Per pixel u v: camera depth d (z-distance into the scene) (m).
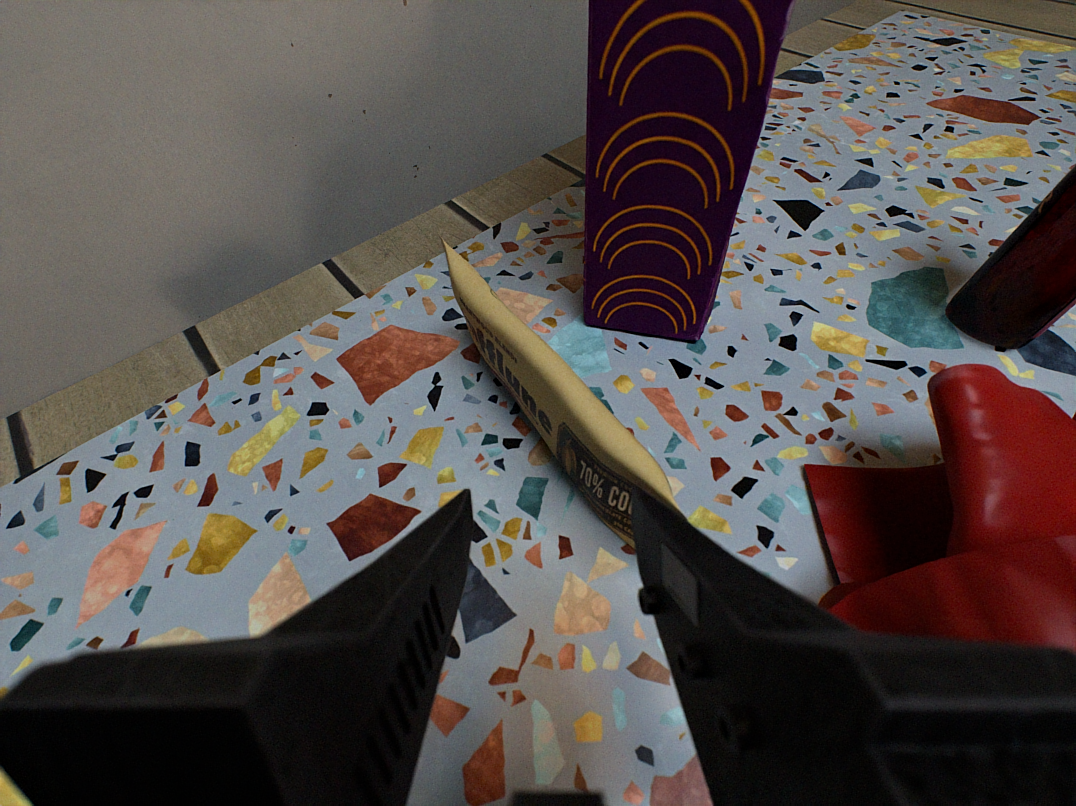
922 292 0.262
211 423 0.238
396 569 0.087
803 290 0.268
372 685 0.071
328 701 0.060
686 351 0.247
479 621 0.178
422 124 0.379
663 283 0.224
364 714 0.069
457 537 0.108
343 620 0.073
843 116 0.375
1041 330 0.219
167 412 0.244
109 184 0.280
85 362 0.328
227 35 0.274
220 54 0.277
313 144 0.337
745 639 0.068
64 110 0.251
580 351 0.251
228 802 0.051
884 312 0.255
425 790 0.151
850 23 0.482
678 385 0.235
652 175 0.185
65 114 0.252
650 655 0.169
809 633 0.066
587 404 0.157
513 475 0.212
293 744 0.053
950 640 0.054
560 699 0.163
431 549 0.094
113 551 0.202
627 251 0.215
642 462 0.143
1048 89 0.381
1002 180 0.316
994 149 0.337
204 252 0.334
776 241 0.293
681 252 0.208
